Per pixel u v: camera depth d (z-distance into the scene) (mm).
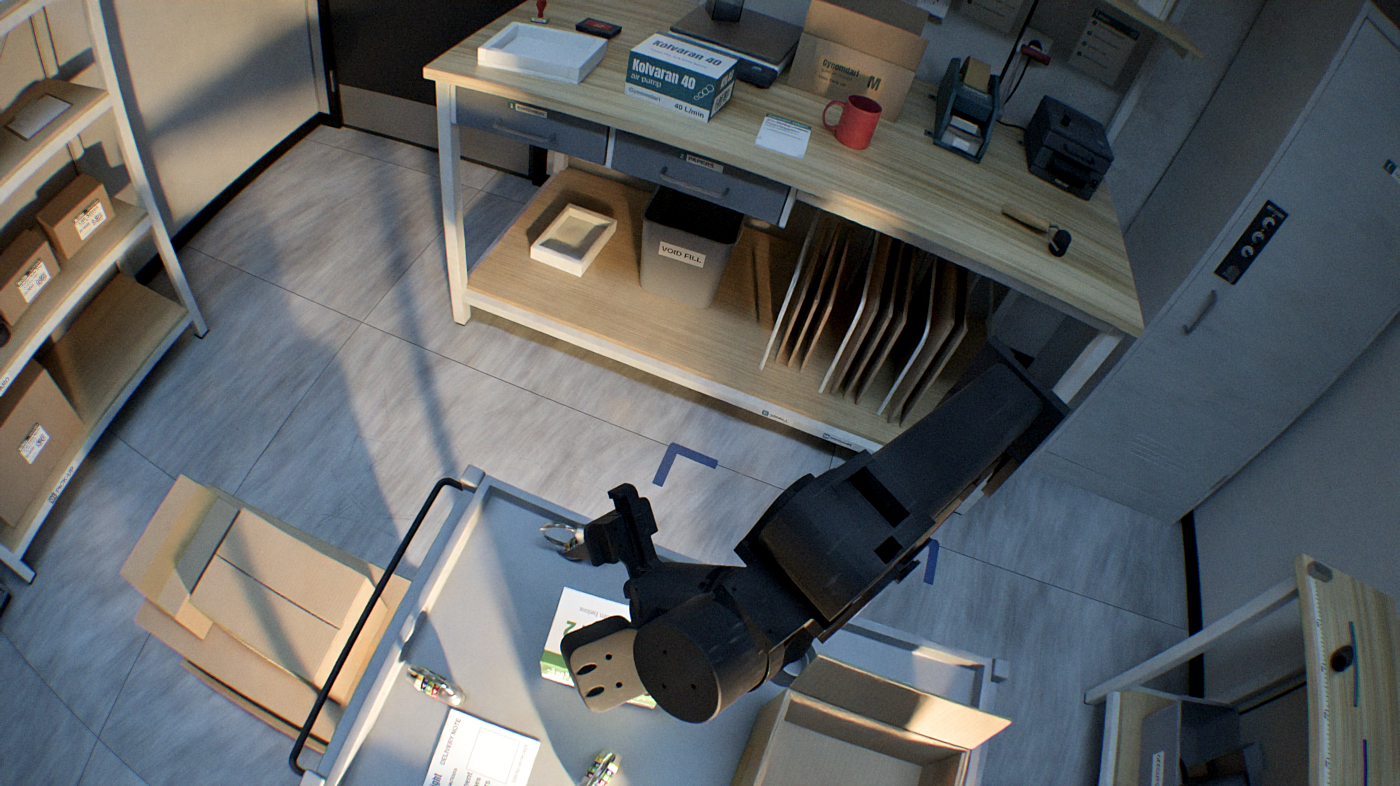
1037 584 1895
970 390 463
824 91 1551
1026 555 1952
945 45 1699
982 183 1483
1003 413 458
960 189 1439
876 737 689
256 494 1571
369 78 2328
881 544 350
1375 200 1062
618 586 805
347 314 1987
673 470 1901
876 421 1937
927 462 402
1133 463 1993
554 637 683
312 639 897
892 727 650
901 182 1396
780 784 690
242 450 1632
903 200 1353
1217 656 1686
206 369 1748
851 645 814
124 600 1279
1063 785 1514
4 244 1162
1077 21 1500
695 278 1959
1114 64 1541
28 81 1033
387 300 2052
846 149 1430
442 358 1965
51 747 964
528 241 2098
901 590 1808
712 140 1343
